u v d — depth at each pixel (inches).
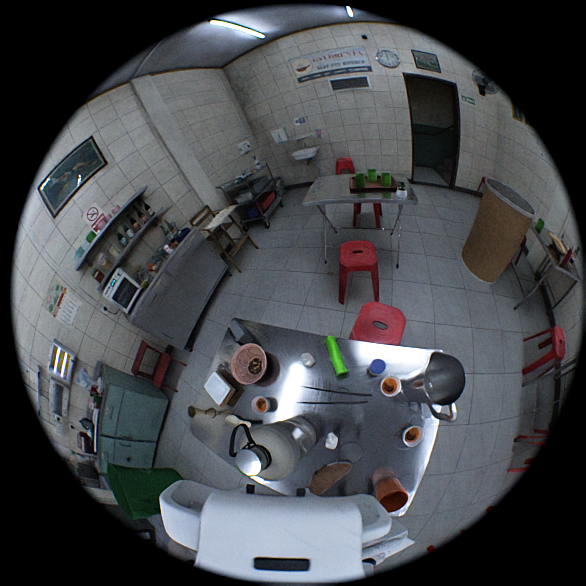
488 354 29.50
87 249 25.46
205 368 59.18
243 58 32.55
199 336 69.71
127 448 25.24
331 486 11.39
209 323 72.20
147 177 44.11
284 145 99.41
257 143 101.14
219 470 33.93
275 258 82.78
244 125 83.39
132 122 22.35
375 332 32.28
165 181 53.14
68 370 16.54
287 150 102.79
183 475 32.07
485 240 33.16
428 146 87.01
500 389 21.32
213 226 60.98
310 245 80.45
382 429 14.12
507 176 30.71
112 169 27.04
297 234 89.02
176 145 48.41
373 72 33.48
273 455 8.86
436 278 50.67
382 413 15.23
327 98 60.09
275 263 80.60
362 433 14.61
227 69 39.93
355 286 60.22
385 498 8.01
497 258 31.10
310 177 119.37
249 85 55.55
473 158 47.99
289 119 79.57
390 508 5.95
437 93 36.35
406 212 75.24
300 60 35.81
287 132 89.25
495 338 30.34
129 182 37.22
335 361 17.33
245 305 71.34
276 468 8.23
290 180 126.71
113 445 19.80
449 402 8.73
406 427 13.19
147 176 43.91
